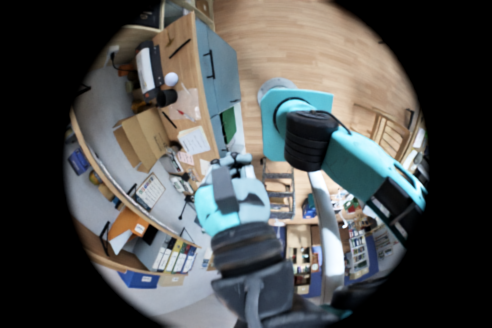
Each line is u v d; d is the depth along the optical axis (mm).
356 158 103
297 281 1522
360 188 104
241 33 596
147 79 281
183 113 444
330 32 333
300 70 767
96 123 186
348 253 1658
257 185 106
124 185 426
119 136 344
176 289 548
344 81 658
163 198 792
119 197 250
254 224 72
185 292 647
